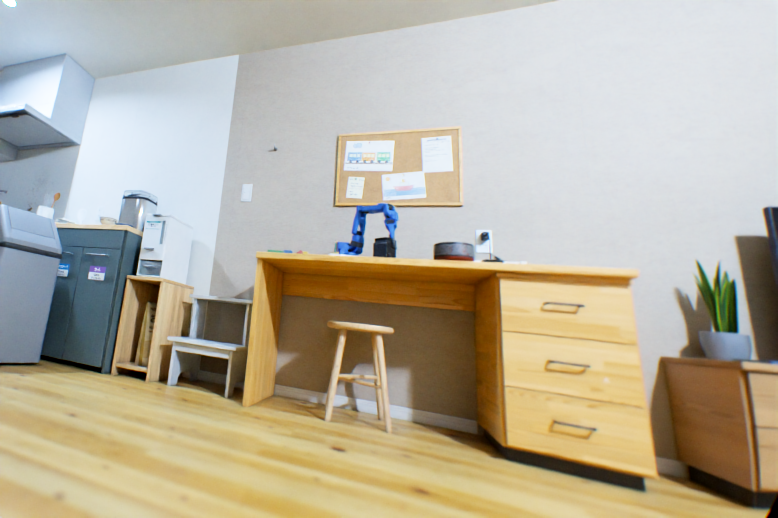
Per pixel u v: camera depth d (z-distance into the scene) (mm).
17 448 973
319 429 1545
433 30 2400
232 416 1585
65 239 2531
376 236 2218
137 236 2459
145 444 1123
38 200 3363
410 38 2444
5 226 2115
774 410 1230
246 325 2199
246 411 1707
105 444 1080
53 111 3061
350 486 1000
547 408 1399
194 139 2890
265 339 2036
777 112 1710
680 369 1551
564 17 2134
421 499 975
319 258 1815
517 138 2068
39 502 733
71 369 2182
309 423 1625
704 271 1577
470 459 1386
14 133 3277
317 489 955
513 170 2036
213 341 2221
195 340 2104
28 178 3487
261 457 1136
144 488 844
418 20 2408
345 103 2501
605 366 1370
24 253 2134
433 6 2295
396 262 1681
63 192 3269
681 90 1859
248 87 2824
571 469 1372
